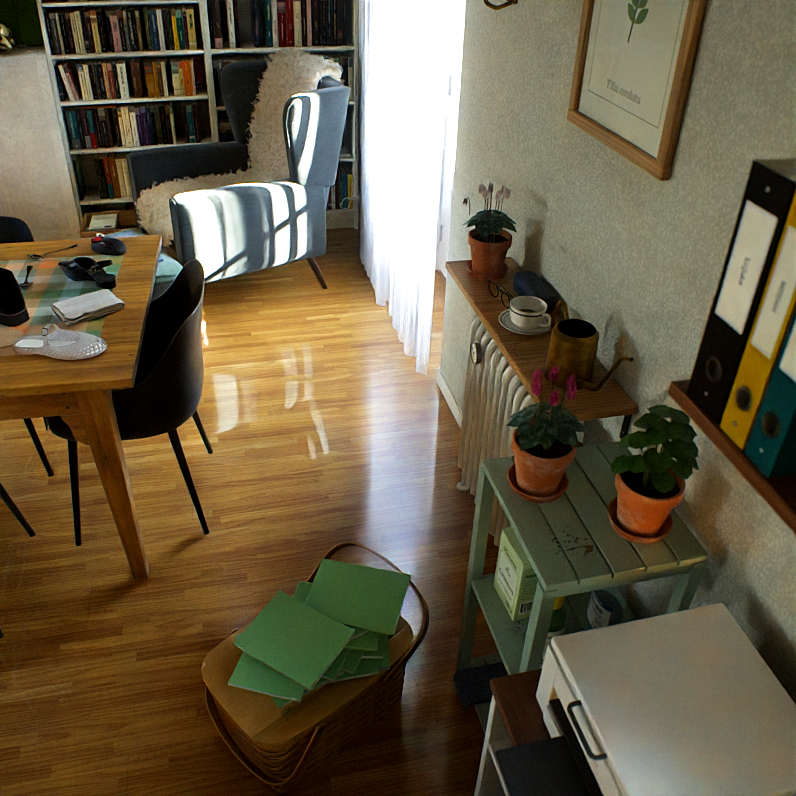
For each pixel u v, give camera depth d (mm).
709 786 1021
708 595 1469
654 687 1152
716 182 1307
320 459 2816
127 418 2147
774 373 846
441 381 3183
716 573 1436
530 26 1965
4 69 3670
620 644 1217
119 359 1935
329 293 3917
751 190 847
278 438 2911
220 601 2254
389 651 1819
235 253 3475
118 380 1859
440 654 2124
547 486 1462
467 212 2644
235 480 2705
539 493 1476
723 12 1228
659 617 1264
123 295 2224
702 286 1383
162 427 2200
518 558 1575
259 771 1736
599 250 1751
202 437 2757
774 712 1117
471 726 1942
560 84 1840
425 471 2777
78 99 3879
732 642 1224
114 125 4212
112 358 1938
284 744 1630
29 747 1845
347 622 1757
